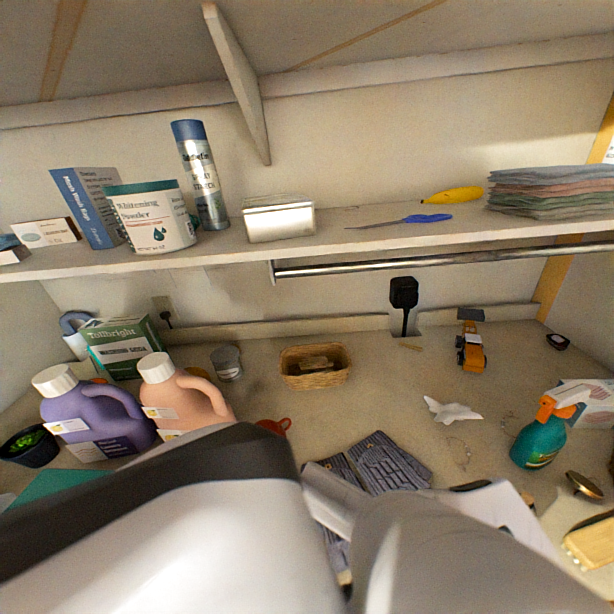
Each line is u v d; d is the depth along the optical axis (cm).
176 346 99.5
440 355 81.8
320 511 22.6
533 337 85.2
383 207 70.4
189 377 54.2
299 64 57.2
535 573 7.6
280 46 47.6
